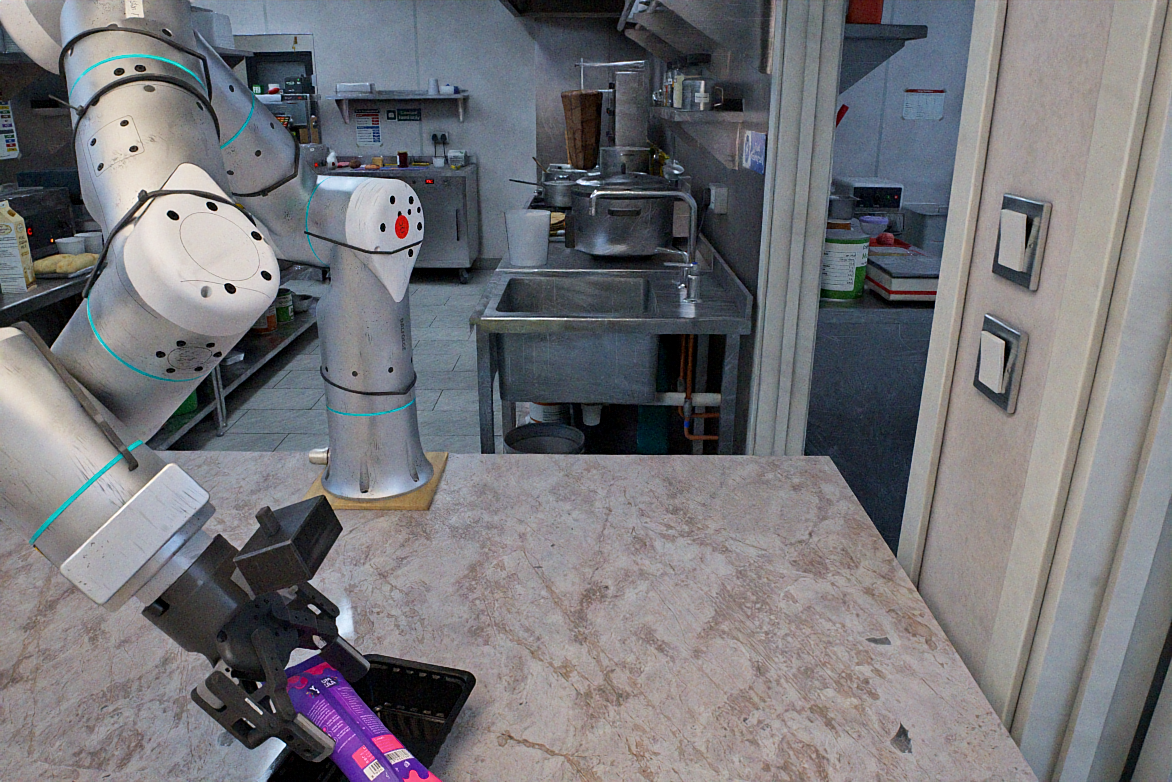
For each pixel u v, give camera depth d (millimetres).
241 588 567
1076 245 701
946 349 969
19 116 3212
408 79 6622
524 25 6477
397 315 1075
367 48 6542
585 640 844
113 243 536
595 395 2243
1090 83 698
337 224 1004
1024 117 812
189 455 1272
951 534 981
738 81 2430
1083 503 713
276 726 544
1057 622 755
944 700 755
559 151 6807
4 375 508
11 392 507
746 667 803
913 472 1067
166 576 547
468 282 6651
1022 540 789
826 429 2311
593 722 731
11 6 695
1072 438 713
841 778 668
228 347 573
